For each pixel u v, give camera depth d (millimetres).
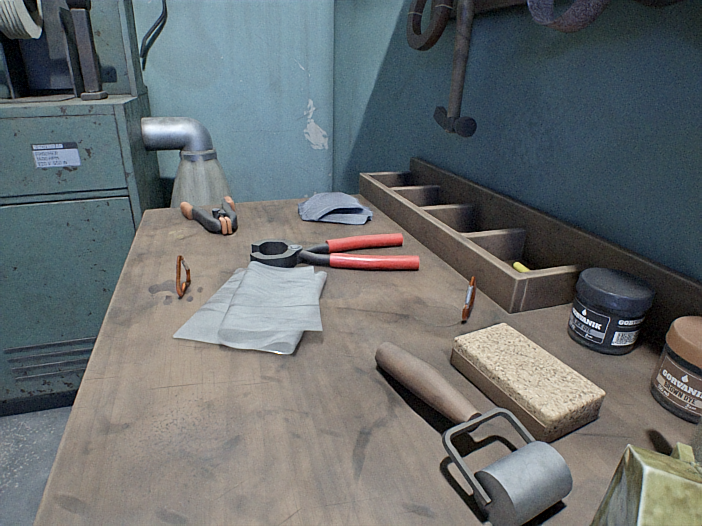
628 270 443
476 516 251
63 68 1090
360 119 1228
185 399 339
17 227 899
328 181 1582
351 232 696
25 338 1002
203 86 1327
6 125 818
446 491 267
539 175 578
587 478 275
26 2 857
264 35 1319
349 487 269
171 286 513
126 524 241
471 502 260
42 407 1130
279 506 256
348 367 381
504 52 614
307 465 284
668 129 401
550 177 559
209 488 265
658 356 399
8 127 820
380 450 297
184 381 358
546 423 293
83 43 927
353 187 1359
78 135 866
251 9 1278
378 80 1071
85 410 323
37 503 884
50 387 1072
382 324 446
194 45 1272
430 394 307
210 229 676
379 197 801
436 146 836
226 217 676
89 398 336
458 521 249
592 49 471
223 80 1337
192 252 610
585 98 490
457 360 375
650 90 413
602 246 472
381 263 557
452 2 632
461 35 606
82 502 252
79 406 327
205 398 340
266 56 1346
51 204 903
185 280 528
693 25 364
